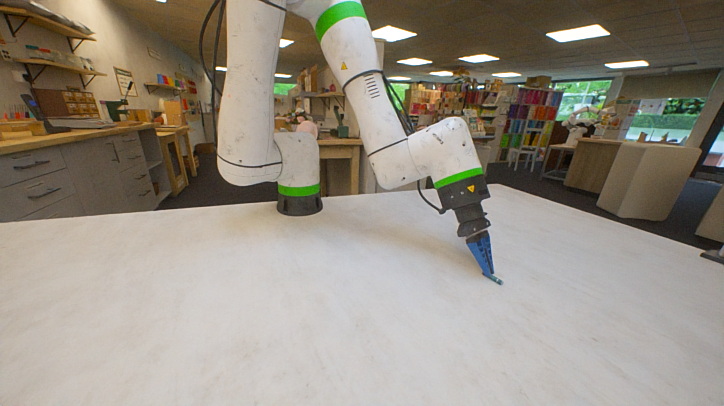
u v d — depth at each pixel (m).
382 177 0.589
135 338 0.360
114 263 0.525
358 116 0.586
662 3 2.542
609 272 0.567
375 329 0.392
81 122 1.831
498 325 0.410
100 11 2.818
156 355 0.337
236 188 3.586
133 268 0.512
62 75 2.177
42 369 0.314
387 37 4.053
